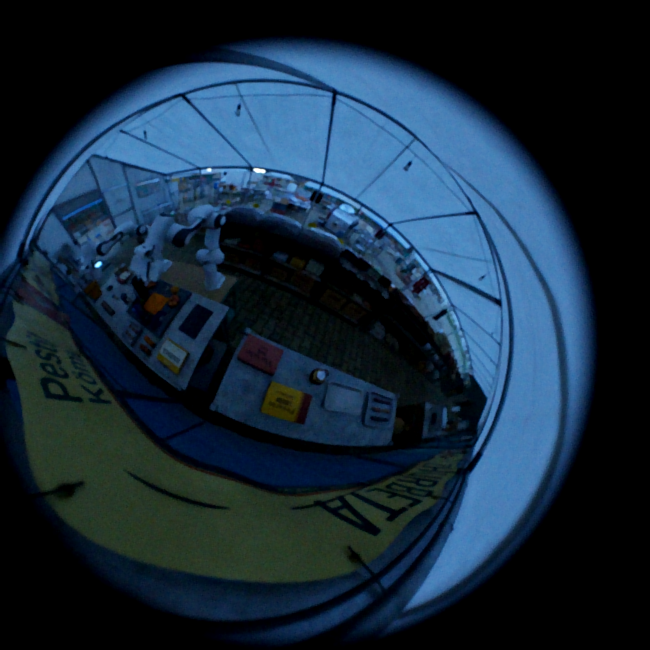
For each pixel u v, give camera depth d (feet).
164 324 2.298
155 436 0.812
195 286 3.497
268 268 7.253
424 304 22.161
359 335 8.152
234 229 5.854
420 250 6.610
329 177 4.501
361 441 2.527
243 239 6.158
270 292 7.231
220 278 3.703
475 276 2.378
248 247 5.704
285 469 2.294
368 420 2.792
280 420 2.290
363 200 5.594
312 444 4.909
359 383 3.116
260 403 2.310
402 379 8.283
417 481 0.799
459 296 5.776
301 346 6.555
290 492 0.976
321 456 4.109
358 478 2.016
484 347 4.868
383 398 3.187
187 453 1.300
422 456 2.889
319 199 7.309
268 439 4.545
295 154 2.704
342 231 13.894
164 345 2.107
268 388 2.324
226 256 6.427
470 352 10.347
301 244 4.959
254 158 3.434
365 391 3.086
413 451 4.417
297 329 6.848
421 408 4.435
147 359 1.946
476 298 3.414
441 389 11.342
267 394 2.219
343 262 5.314
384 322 9.963
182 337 2.448
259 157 3.304
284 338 6.431
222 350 4.758
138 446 0.447
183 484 0.464
